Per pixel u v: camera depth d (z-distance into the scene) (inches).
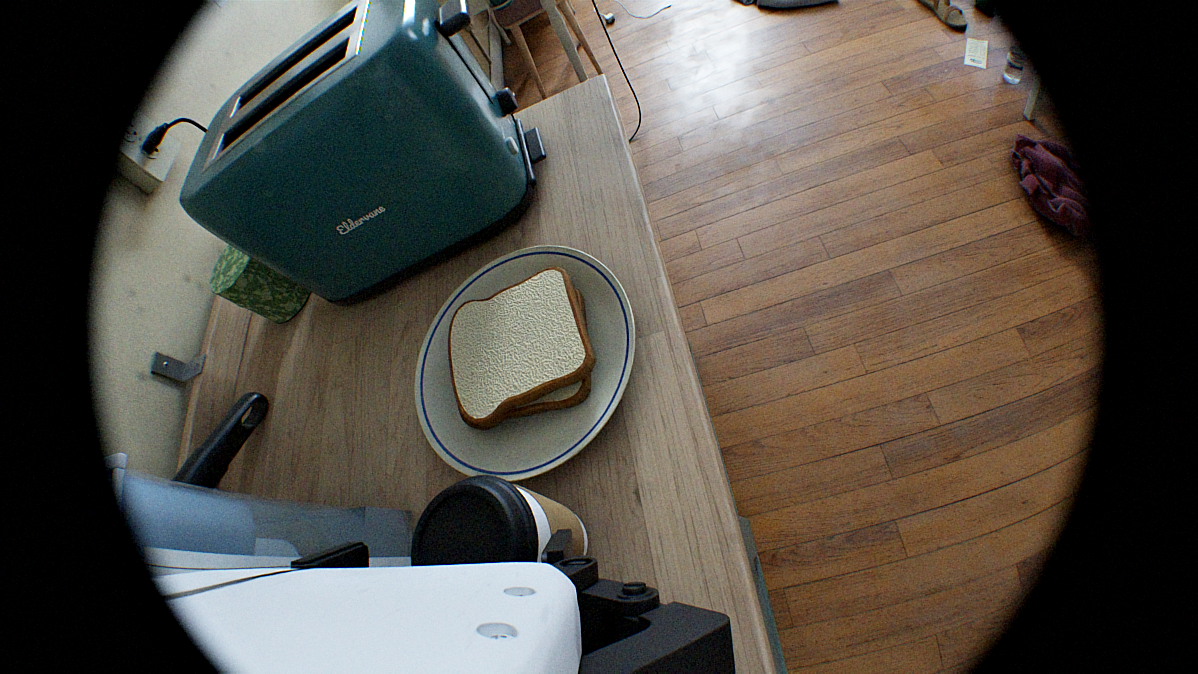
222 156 11.85
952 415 36.70
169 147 18.47
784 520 38.52
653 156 61.46
